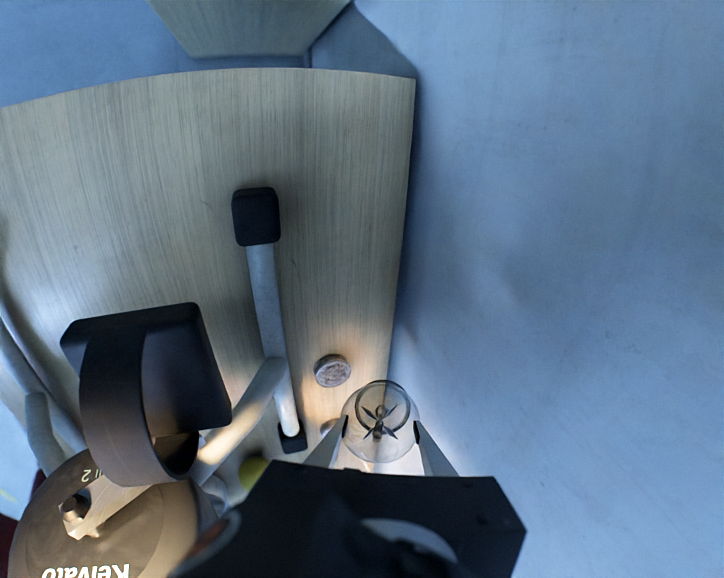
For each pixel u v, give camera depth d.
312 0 0.386
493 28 0.185
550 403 0.204
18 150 0.168
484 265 0.263
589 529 0.161
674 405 0.114
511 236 0.226
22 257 0.210
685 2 0.070
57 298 0.245
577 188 0.162
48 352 0.264
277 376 0.334
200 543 0.053
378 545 0.060
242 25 0.479
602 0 0.105
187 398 0.171
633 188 0.127
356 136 0.291
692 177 0.096
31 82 0.499
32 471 1.098
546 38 0.148
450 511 0.103
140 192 0.239
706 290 0.098
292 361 0.409
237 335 0.357
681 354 0.112
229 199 0.277
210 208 0.274
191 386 0.168
